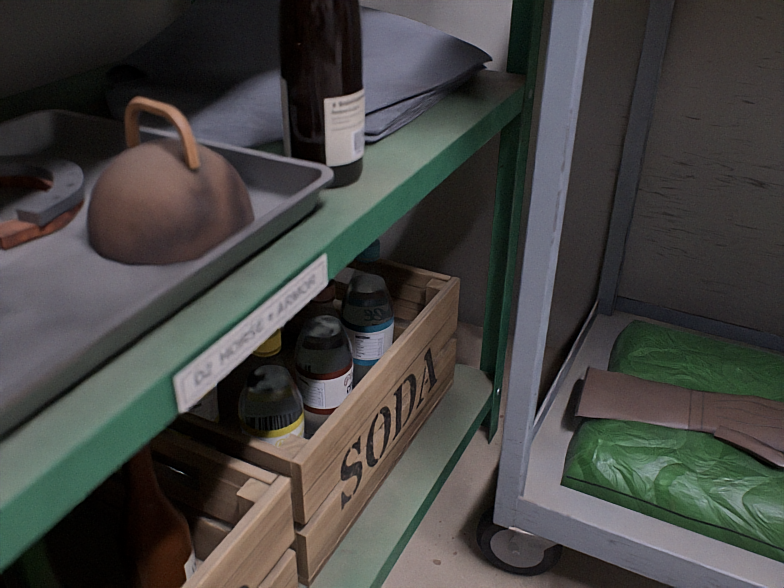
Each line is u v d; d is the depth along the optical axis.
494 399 1.060
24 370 0.389
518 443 0.770
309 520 0.752
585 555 0.935
